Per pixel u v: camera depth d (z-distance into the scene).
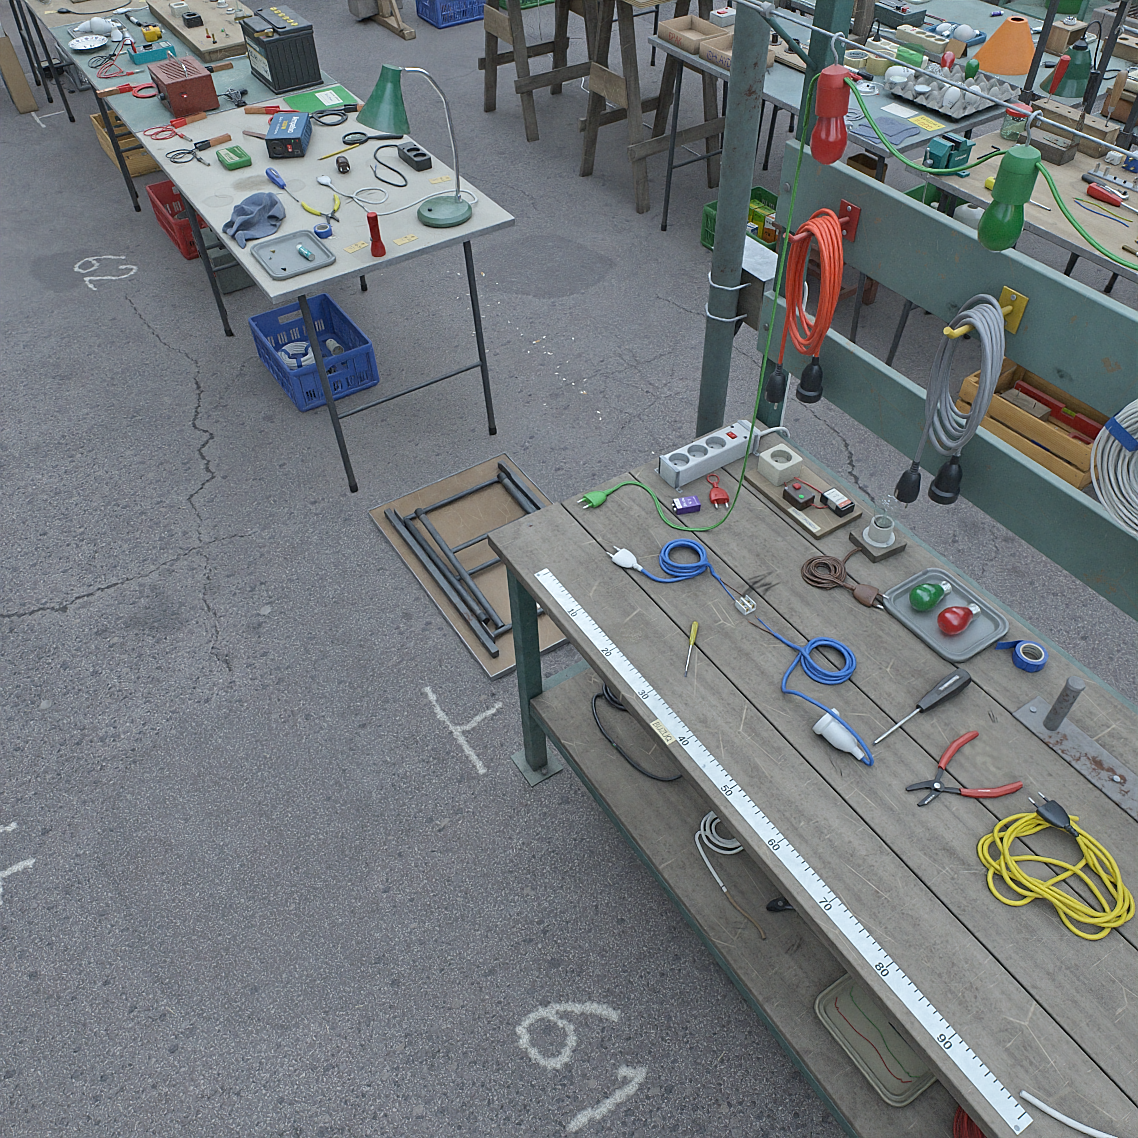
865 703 1.454
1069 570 1.406
